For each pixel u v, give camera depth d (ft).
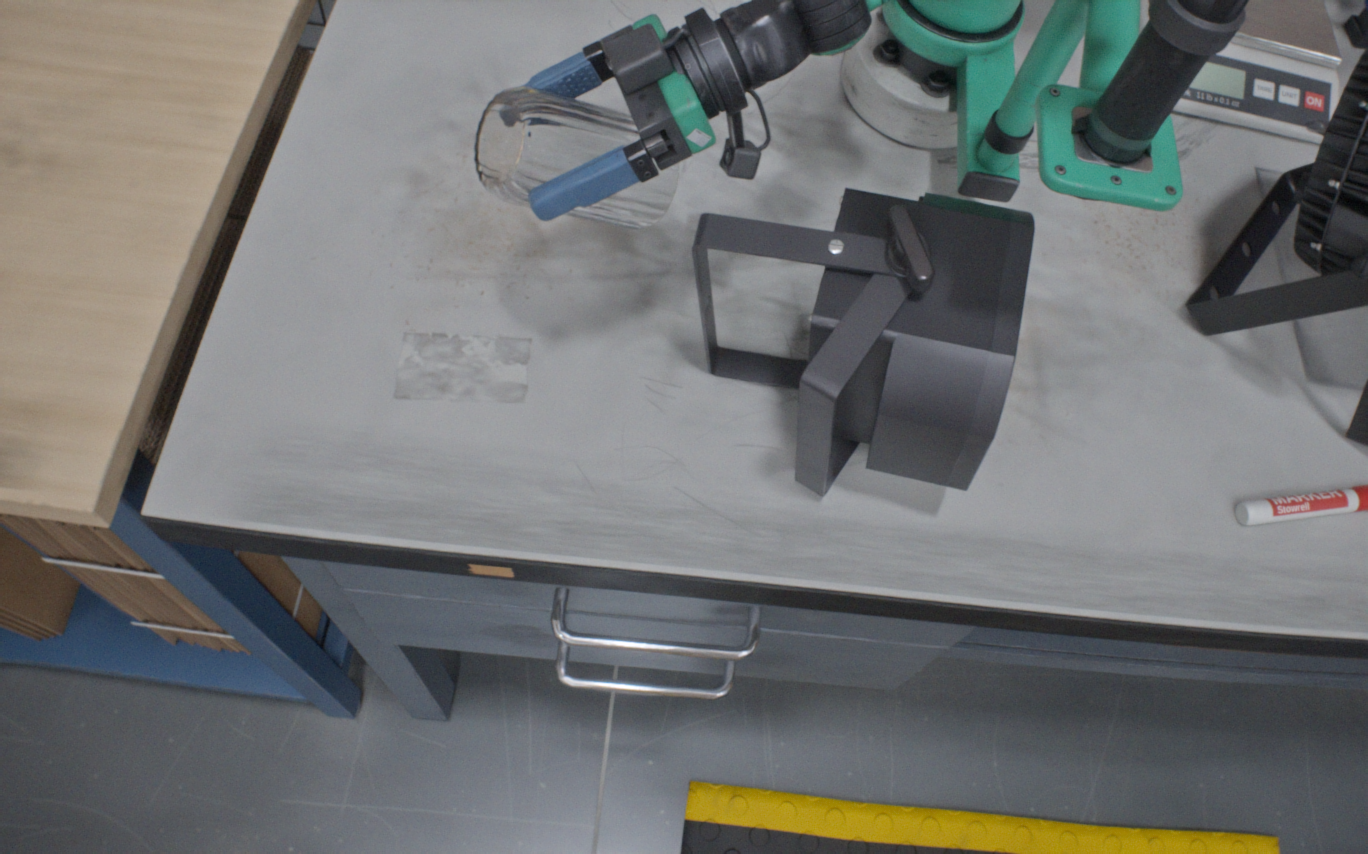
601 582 2.111
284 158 2.404
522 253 2.384
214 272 3.292
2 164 2.266
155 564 2.545
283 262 2.266
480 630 2.706
